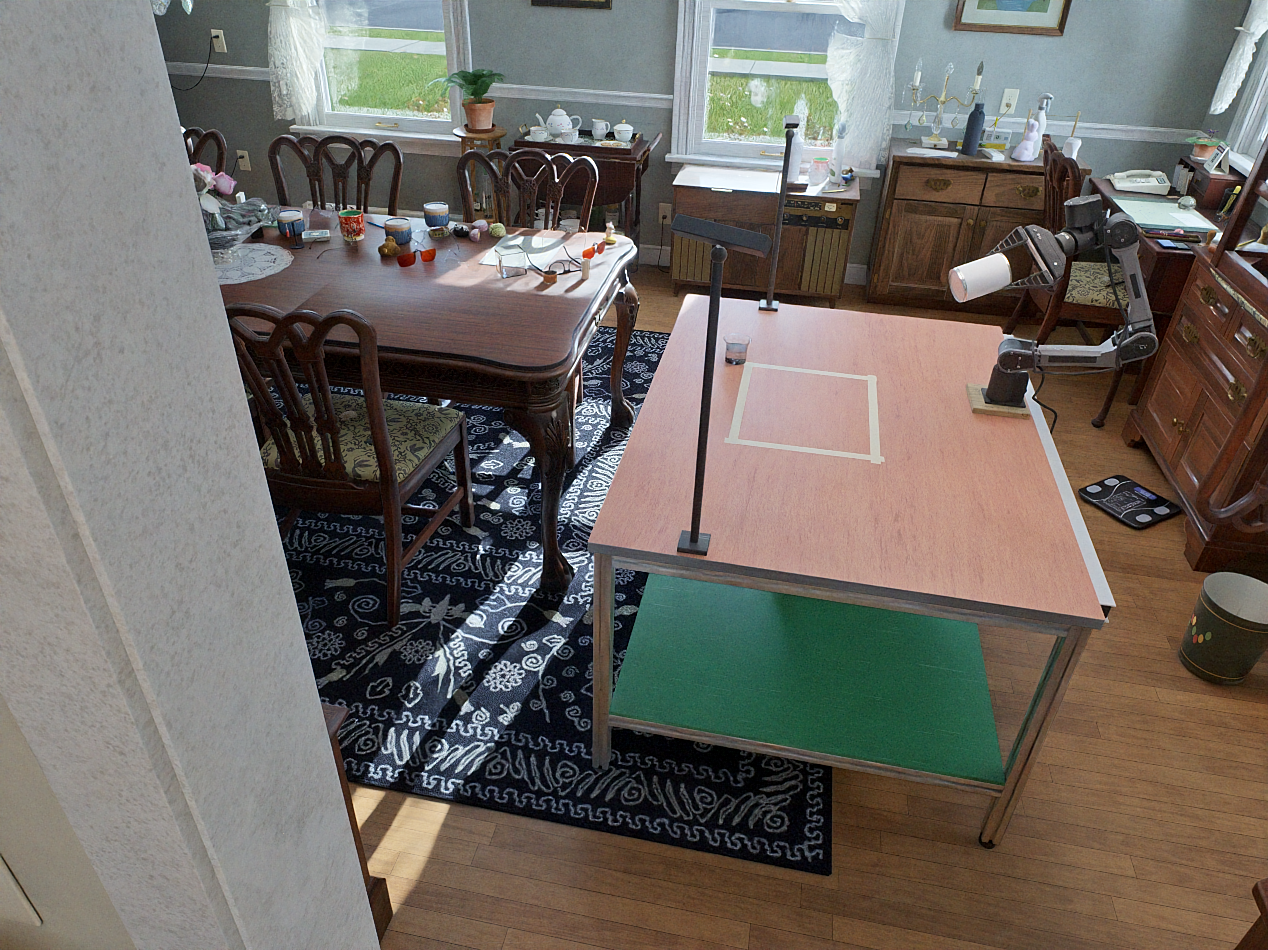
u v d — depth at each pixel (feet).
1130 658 8.318
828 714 6.673
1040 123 13.481
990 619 5.468
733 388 7.584
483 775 7.009
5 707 1.771
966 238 14.236
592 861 6.431
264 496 1.926
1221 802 7.003
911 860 6.507
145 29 1.410
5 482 1.342
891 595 5.477
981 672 7.080
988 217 13.997
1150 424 11.039
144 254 1.473
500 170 15.619
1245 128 12.420
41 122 1.241
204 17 15.934
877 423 7.144
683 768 7.116
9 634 1.554
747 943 5.959
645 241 16.587
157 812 1.787
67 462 1.367
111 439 1.453
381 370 7.938
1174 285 10.834
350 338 7.818
